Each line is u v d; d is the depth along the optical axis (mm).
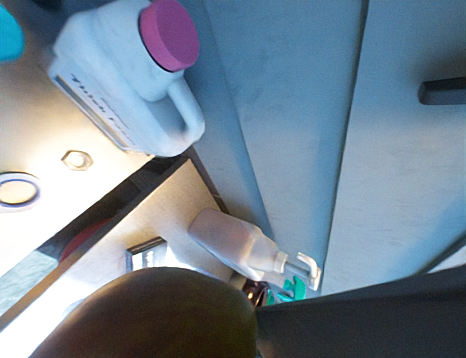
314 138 228
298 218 381
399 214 238
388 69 142
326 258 432
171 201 409
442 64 127
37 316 250
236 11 170
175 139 205
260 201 425
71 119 242
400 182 205
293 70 183
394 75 143
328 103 190
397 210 235
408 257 290
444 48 122
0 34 168
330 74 171
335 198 287
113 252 321
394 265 324
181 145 216
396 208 233
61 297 269
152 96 167
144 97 167
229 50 199
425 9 114
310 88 188
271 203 389
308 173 275
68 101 237
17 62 197
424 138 164
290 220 403
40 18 205
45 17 208
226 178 423
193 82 267
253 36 178
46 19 209
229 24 181
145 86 154
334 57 160
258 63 195
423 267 291
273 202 382
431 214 216
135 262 325
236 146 324
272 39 173
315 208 329
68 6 221
